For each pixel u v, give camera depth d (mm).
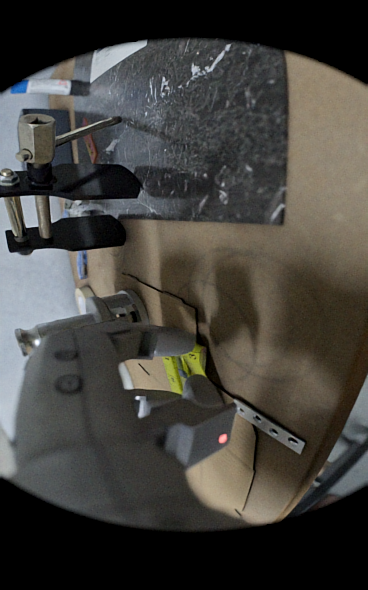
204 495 315
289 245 126
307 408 141
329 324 119
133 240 279
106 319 269
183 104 155
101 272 417
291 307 135
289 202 120
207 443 106
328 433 134
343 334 114
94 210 357
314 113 97
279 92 102
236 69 115
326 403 130
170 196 195
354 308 107
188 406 115
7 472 729
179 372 251
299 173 111
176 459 62
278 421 164
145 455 56
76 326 272
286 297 136
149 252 255
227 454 228
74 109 337
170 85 159
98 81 250
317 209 110
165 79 161
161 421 98
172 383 245
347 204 99
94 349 105
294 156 111
